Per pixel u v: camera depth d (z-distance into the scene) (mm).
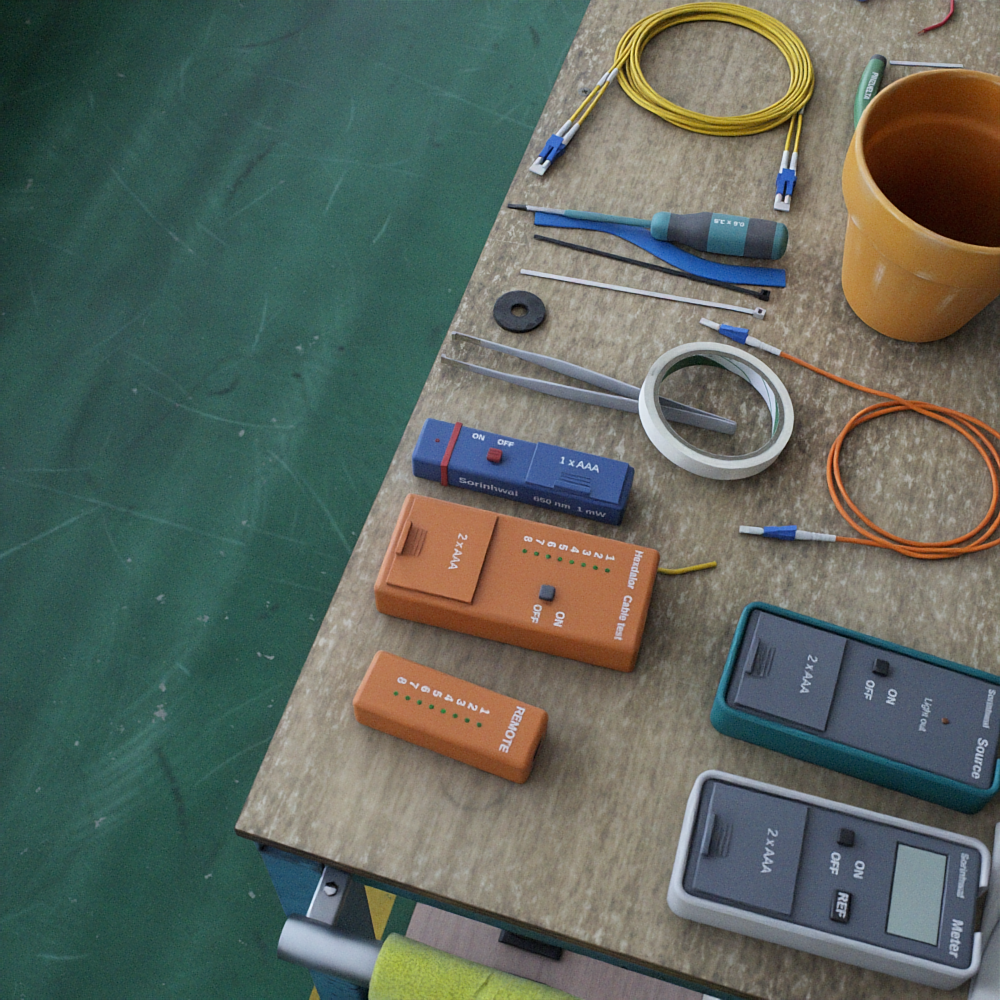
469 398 868
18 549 1722
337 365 1880
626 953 692
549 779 739
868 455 852
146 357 1880
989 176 875
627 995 1069
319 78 2172
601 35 1047
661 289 917
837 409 869
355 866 712
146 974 1458
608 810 731
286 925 718
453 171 2072
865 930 673
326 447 1810
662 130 995
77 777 1569
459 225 2016
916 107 852
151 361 1877
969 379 884
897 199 905
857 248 851
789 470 845
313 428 1825
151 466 1789
